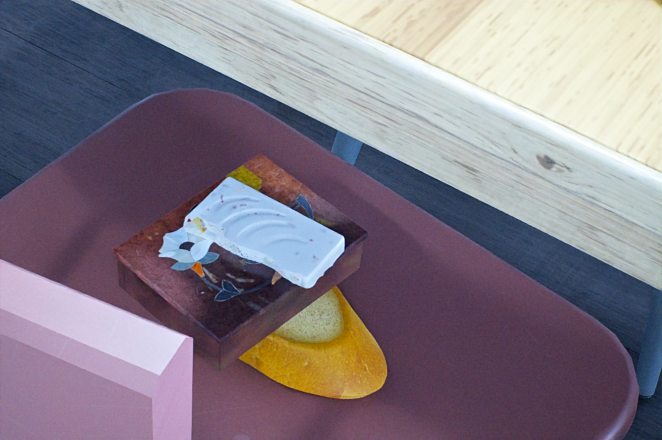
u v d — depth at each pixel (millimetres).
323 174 919
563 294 1487
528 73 556
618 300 1488
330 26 568
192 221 768
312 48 579
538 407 799
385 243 880
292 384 790
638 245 598
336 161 929
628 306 1483
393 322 835
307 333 771
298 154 931
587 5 593
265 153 928
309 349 763
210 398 782
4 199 878
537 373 817
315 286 776
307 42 578
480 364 818
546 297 860
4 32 1712
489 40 569
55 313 306
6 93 1632
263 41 592
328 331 773
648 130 538
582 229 611
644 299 1493
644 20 590
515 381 811
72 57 1689
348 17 571
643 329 1462
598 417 798
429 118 565
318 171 921
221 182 801
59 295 309
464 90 548
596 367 824
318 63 582
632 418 810
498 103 544
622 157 528
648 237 592
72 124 1604
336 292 793
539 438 784
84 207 878
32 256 845
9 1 1757
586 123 538
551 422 792
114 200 885
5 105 1617
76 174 898
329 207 795
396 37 564
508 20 580
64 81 1656
